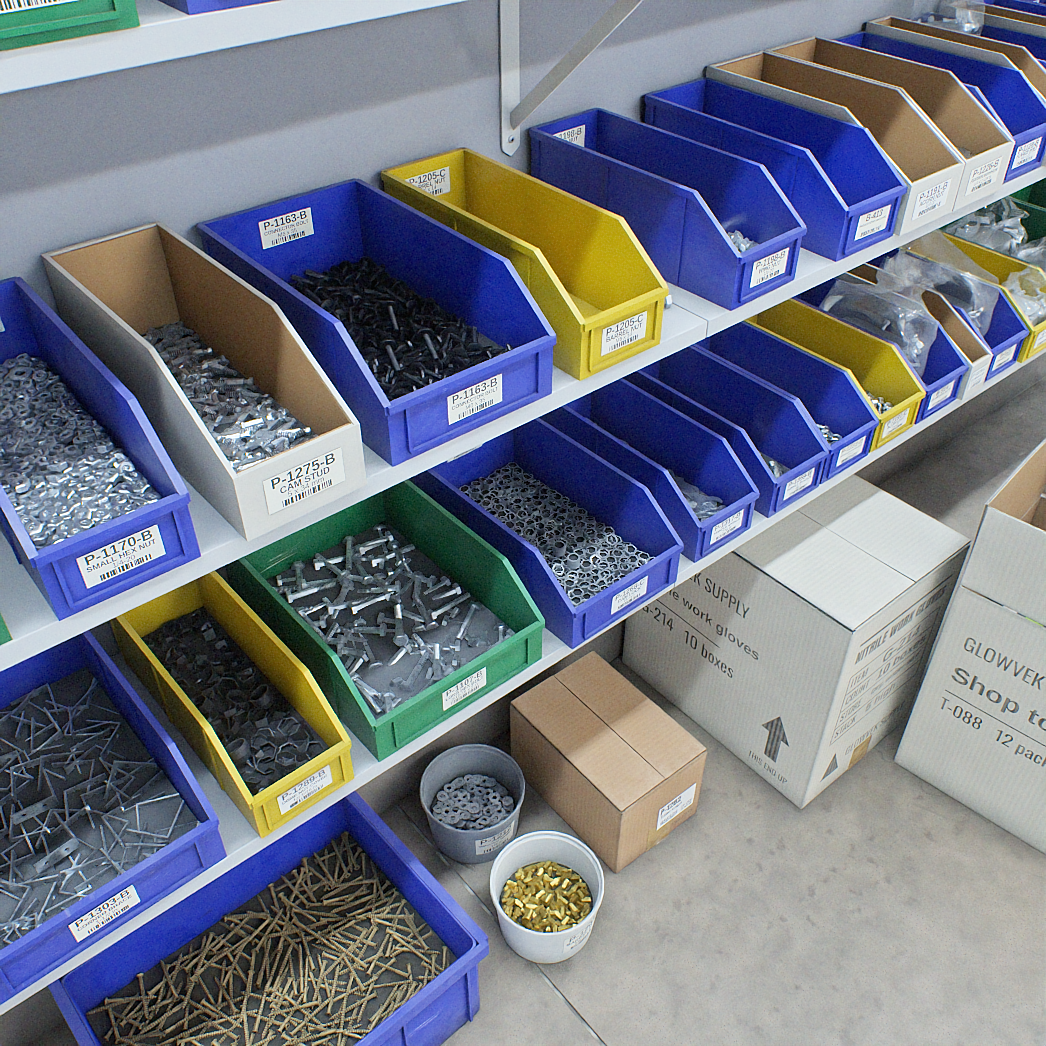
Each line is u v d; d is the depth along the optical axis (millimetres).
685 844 1534
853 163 1114
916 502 2164
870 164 1099
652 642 1712
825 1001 1353
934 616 1528
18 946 782
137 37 522
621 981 1374
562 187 1092
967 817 1570
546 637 1110
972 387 1469
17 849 894
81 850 893
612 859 1481
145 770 958
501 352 871
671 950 1407
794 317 1499
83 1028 1160
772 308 1525
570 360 888
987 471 2248
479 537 1084
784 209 1006
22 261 831
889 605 1369
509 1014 1340
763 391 1315
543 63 1072
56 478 721
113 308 885
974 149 1219
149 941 1281
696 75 1228
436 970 1305
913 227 1128
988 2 1527
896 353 1388
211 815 868
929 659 1821
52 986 1197
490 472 1316
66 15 495
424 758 1579
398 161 1016
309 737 975
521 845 1433
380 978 1297
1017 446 2320
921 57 1331
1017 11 1419
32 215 818
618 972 1383
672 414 1271
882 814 1574
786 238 983
